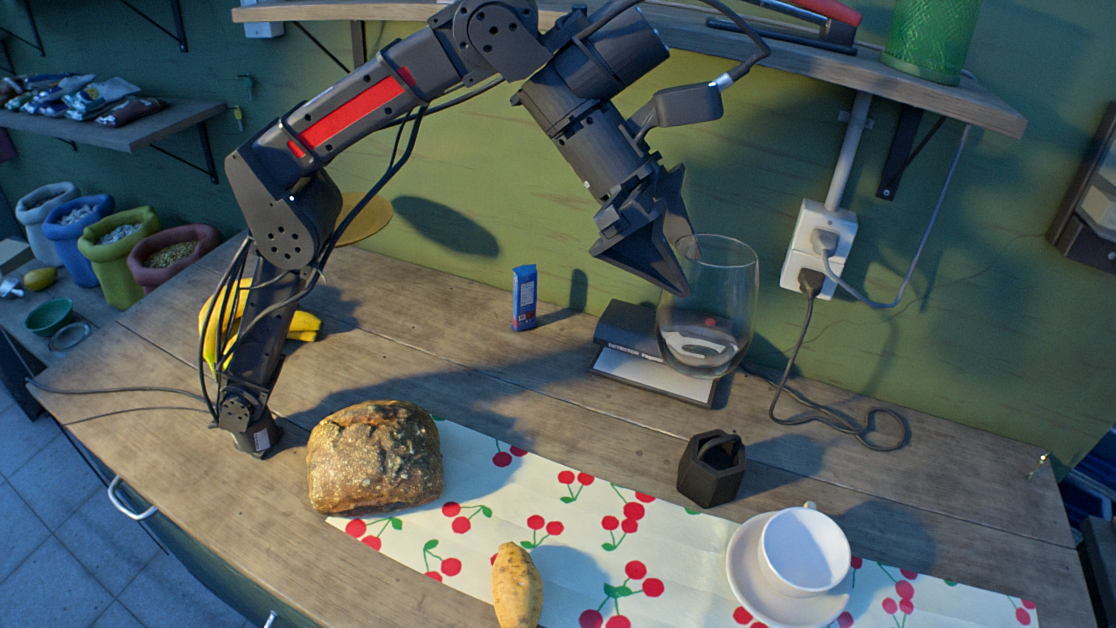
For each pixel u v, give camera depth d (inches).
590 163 15.83
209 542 21.16
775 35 17.54
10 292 47.43
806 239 26.13
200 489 23.28
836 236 25.01
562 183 31.71
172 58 37.90
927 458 27.44
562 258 34.82
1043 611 19.44
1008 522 23.69
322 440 23.12
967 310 25.84
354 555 21.82
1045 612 19.38
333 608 19.74
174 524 27.41
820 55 16.17
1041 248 22.24
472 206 35.16
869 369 30.50
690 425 29.17
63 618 42.36
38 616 41.76
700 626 20.05
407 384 30.35
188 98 39.87
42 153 58.76
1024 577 21.00
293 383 29.65
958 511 24.47
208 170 43.80
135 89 38.39
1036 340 24.79
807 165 25.55
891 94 15.60
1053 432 27.09
